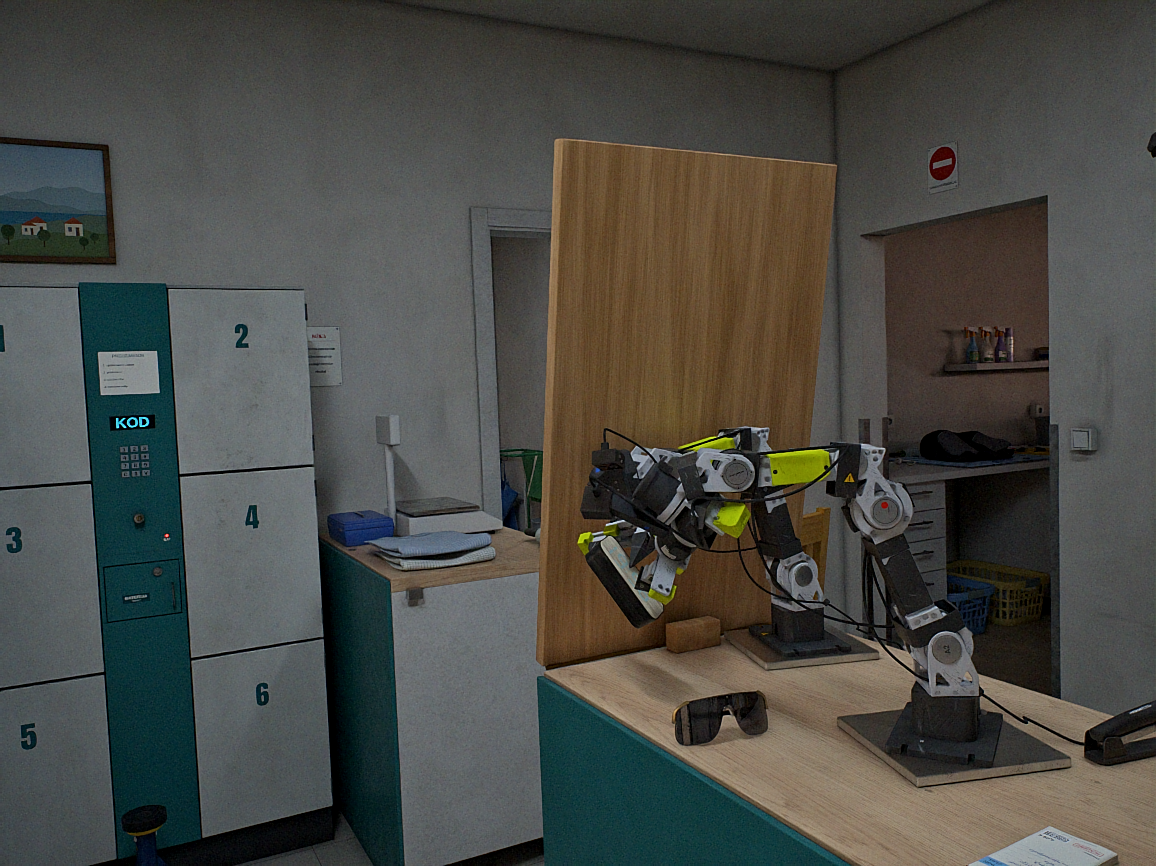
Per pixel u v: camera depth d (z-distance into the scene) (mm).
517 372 7812
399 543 2752
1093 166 3281
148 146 3035
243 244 3181
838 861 983
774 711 1408
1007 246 5931
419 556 2739
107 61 2972
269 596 2813
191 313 2683
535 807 2709
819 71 4332
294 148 3249
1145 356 3160
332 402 3339
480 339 3582
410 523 3024
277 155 3223
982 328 5644
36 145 2879
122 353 2608
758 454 1215
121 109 2995
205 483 2716
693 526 1221
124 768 2646
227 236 3157
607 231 1552
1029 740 1229
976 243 5798
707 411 1725
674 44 3926
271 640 2820
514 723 2669
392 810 2557
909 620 1215
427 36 3457
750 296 1717
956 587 5618
